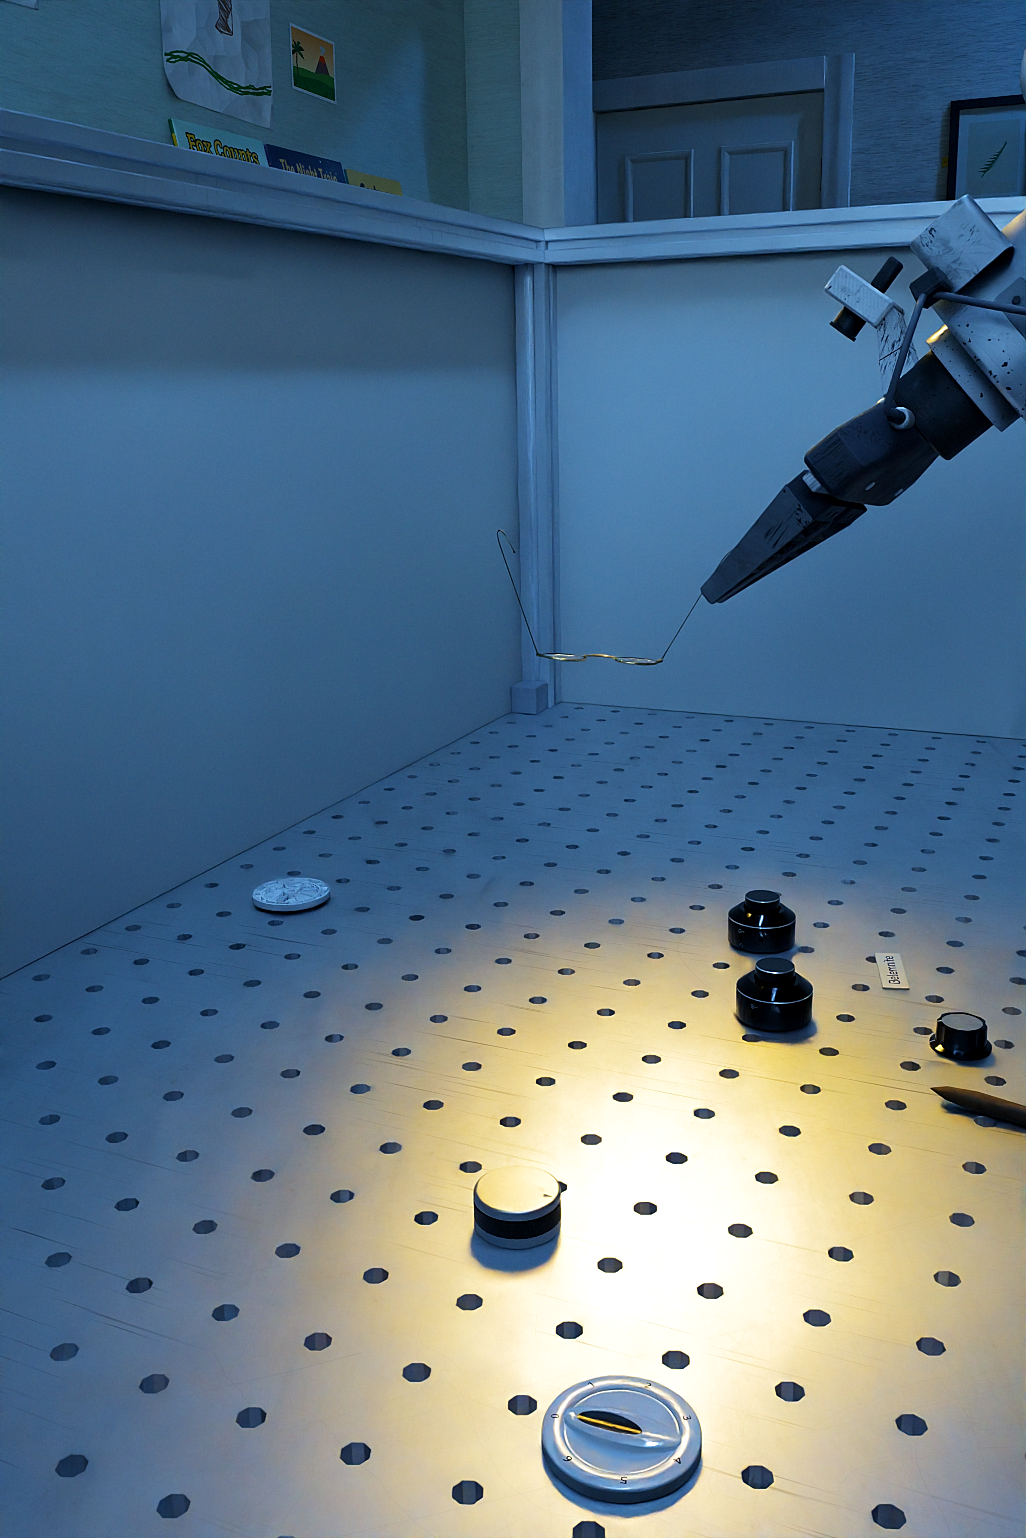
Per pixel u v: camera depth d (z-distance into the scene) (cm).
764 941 100.5
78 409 100.8
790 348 157.7
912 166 424.2
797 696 168.0
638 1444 53.4
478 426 160.5
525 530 173.2
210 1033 90.3
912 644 160.6
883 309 71.6
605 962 100.0
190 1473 53.4
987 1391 56.8
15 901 99.8
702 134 449.8
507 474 169.0
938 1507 51.0
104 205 101.1
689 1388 57.4
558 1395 57.2
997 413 69.8
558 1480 52.7
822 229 150.0
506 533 170.4
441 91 283.8
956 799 136.5
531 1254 66.6
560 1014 92.0
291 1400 57.2
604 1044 87.7
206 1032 90.4
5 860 98.5
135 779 110.8
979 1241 66.7
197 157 104.1
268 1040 89.2
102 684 106.1
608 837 127.4
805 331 156.6
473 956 101.6
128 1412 56.7
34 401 96.8
